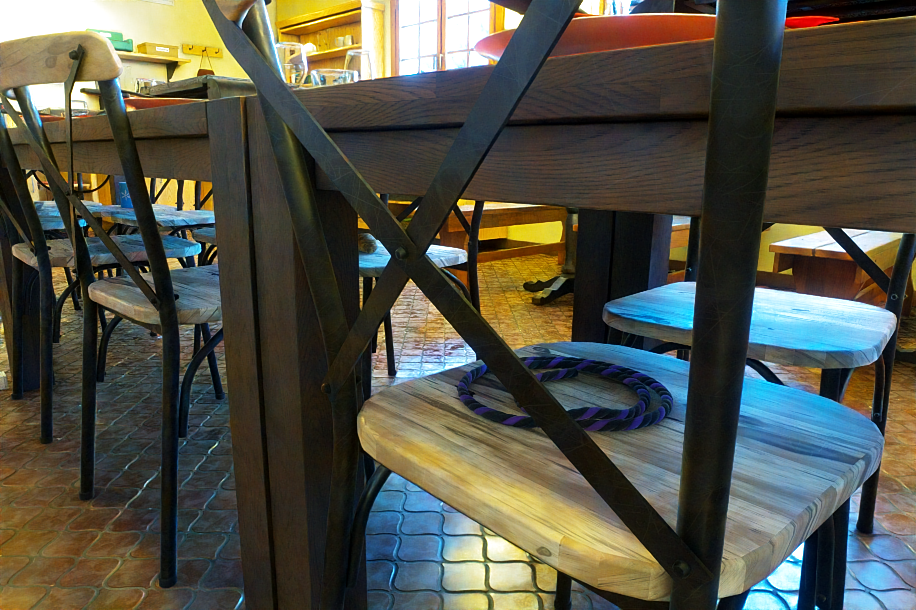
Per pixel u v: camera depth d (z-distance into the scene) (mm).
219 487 1357
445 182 355
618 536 410
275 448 770
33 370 1889
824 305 1110
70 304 3003
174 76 6312
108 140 1068
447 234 3476
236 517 1242
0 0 5189
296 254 672
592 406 631
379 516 1256
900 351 2288
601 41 431
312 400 720
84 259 1203
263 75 453
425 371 2131
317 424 731
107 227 6095
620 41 428
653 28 406
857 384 2065
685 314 1028
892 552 1155
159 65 6191
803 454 531
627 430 570
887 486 1398
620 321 1014
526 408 380
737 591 388
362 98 549
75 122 1114
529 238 4980
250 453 811
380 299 461
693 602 350
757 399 657
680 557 342
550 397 366
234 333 788
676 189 394
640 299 1136
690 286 1264
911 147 306
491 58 547
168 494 1012
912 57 276
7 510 1245
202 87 1506
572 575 405
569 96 403
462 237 3400
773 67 242
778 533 415
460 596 1027
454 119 477
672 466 507
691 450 324
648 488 472
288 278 684
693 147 382
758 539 408
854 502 1333
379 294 460
